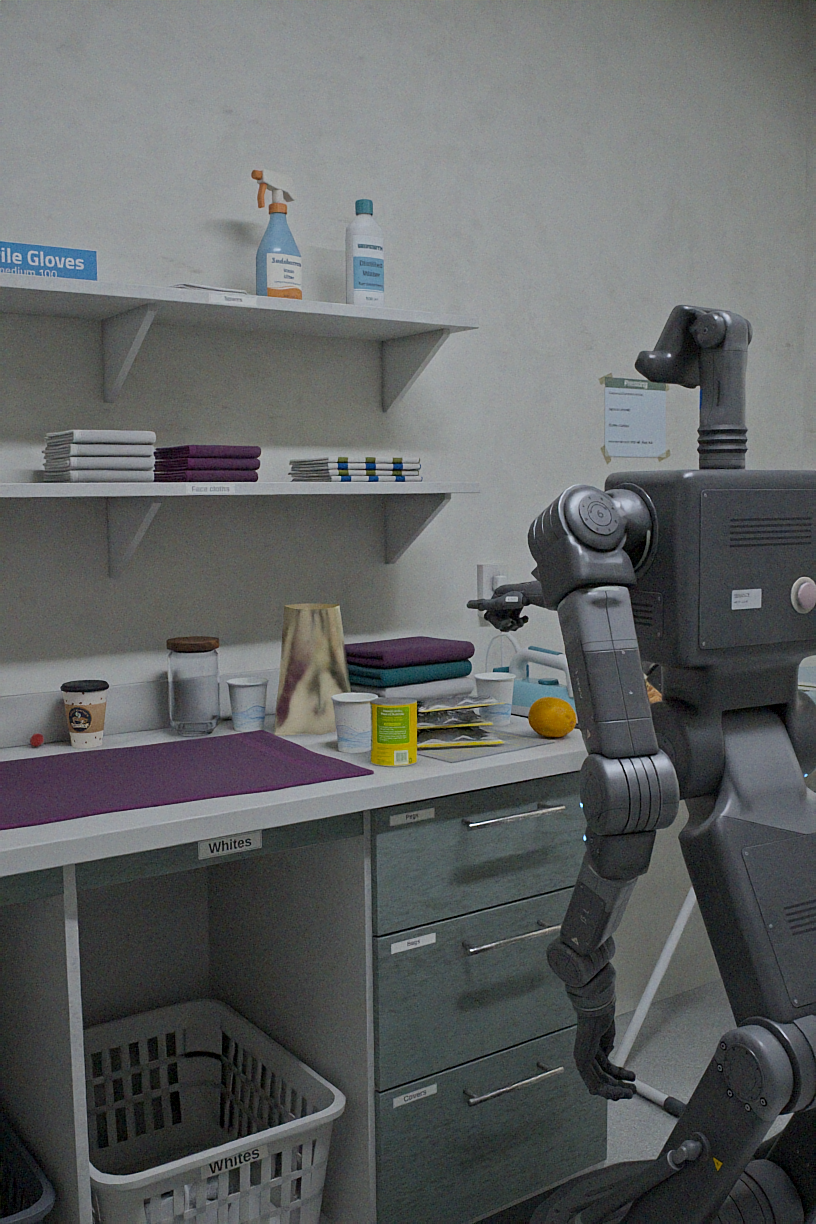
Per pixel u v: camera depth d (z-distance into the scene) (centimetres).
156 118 219.1
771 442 324.5
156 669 226.7
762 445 322.4
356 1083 190.6
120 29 214.0
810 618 155.4
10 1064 185.0
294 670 214.9
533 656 251.5
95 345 215.6
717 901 147.9
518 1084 197.9
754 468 321.1
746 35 308.5
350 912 188.8
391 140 248.6
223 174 227.6
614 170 285.0
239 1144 175.6
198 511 229.5
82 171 212.0
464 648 236.7
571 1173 212.6
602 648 140.5
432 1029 192.1
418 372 241.5
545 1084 207.3
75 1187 161.8
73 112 210.3
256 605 238.0
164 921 228.5
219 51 225.3
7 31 202.7
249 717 221.8
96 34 211.6
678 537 145.3
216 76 225.3
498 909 198.3
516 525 274.9
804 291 328.4
